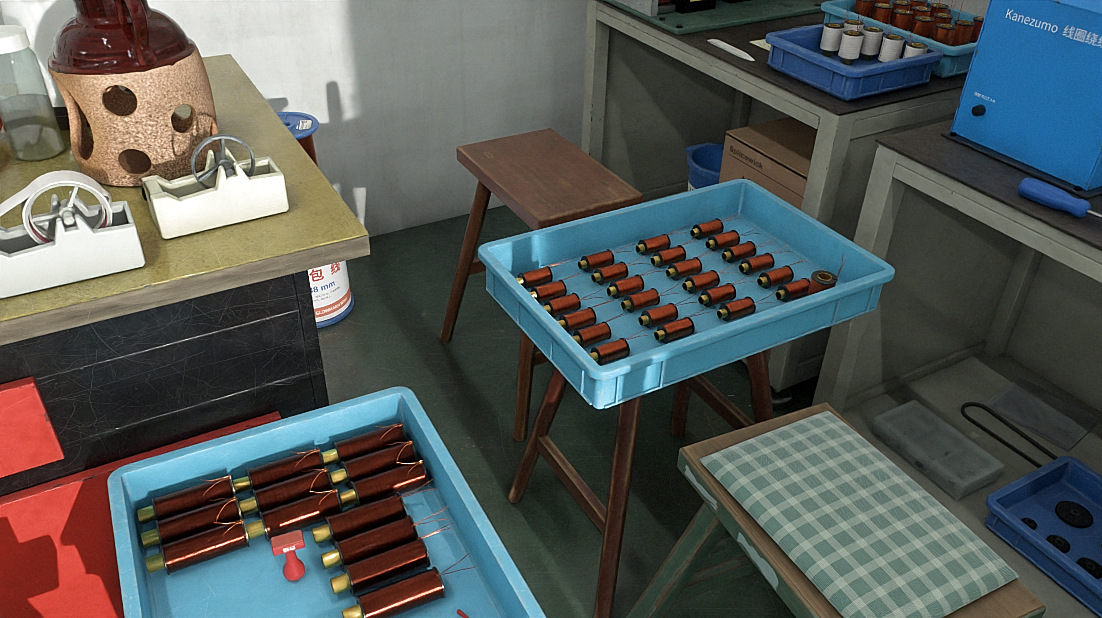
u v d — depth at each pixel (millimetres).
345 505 1048
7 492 1063
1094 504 1622
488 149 1882
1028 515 1597
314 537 1014
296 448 1114
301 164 1226
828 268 1464
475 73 2490
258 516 1052
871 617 963
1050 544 1473
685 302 1384
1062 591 1472
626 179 2562
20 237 968
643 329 1320
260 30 2139
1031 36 1319
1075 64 1273
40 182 925
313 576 981
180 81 1121
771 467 1143
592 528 1682
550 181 1760
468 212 2725
